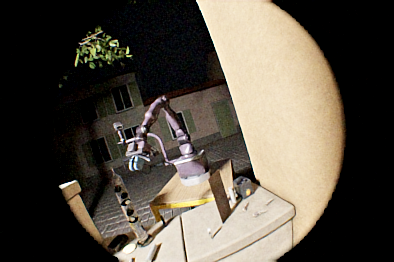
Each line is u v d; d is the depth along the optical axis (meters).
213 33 0.530
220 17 0.440
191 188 0.837
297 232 0.388
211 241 0.362
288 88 0.297
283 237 0.402
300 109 0.284
